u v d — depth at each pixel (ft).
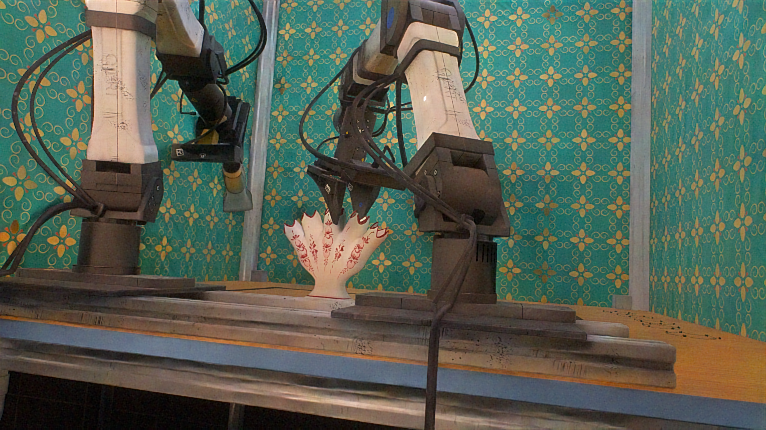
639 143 4.229
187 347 1.399
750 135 2.465
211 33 4.414
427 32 1.881
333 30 5.206
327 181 2.857
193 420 5.374
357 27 5.142
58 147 2.958
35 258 2.840
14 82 2.682
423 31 1.876
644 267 4.116
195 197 4.275
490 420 1.234
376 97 2.821
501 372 1.203
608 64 4.487
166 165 3.898
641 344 1.156
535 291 4.429
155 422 5.476
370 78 2.616
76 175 3.089
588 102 4.494
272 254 5.099
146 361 1.464
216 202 4.587
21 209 2.747
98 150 1.838
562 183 4.473
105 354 1.501
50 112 2.898
